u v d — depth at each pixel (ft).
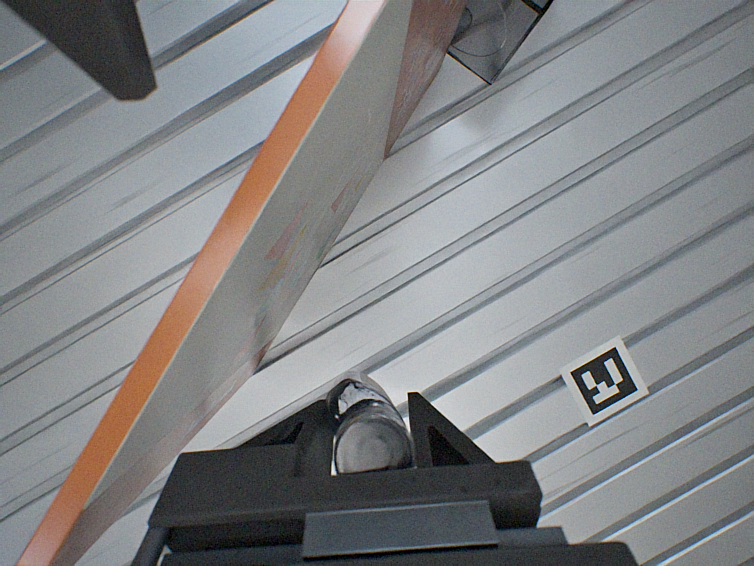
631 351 0.892
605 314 0.882
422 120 0.832
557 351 0.886
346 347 0.869
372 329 0.867
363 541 0.241
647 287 0.879
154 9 0.792
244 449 0.300
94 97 0.818
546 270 0.869
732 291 0.887
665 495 0.954
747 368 0.905
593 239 0.879
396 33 0.310
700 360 0.927
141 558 0.251
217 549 0.285
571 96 0.836
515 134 0.839
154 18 0.793
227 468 0.287
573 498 0.927
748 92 0.848
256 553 0.257
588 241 0.886
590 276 0.873
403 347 0.906
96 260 0.833
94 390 0.898
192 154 0.820
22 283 0.832
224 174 0.864
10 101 0.799
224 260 0.253
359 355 0.871
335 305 0.859
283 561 0.251
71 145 0.810
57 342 0.885
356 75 0.274
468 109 0.833
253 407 0.874
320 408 0.422
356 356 0.871
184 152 0.819
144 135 0.813
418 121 0.830
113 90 0.180
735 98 0.848
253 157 0.863
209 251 0.252
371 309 0.863
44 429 0.864
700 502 0.932
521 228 0.858
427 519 0.249
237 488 0.272
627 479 0.920
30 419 0.859
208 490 0.273
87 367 0.853
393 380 0.879
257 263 0.321
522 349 0.883
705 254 0.877
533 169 0.847
